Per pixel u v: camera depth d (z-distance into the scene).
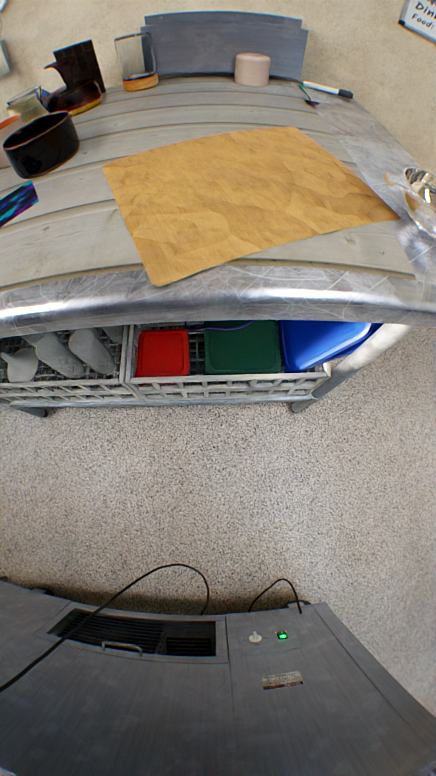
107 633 0.562
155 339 0.714
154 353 0.703
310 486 1.025
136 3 0.198
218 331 0.721
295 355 0.700
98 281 0.225
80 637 0.532
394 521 0.973
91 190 0.265
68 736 0.157
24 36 0.186
